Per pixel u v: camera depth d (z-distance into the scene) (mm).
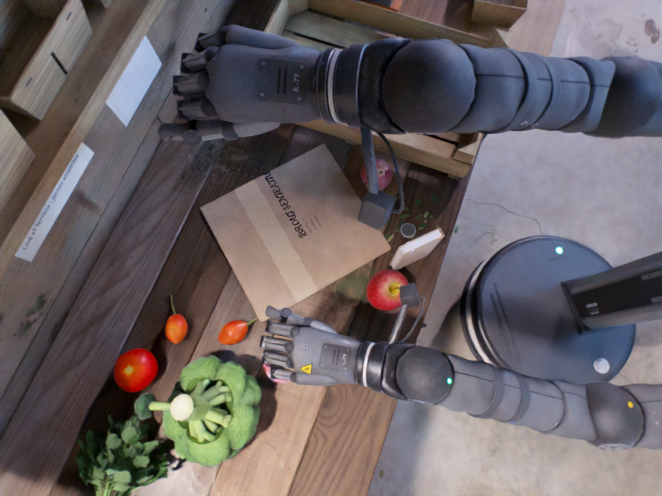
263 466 792
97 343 850
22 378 813
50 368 838
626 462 1576
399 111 337
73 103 490
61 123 483
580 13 2097
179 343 850
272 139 967
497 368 609
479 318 1454
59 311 847
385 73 351
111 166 841
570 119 458
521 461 1578
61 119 485
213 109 367
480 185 1862
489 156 1898
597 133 518
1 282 685
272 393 825
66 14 460
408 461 1579
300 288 875
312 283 877
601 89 456
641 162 1889
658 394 628
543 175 1874
